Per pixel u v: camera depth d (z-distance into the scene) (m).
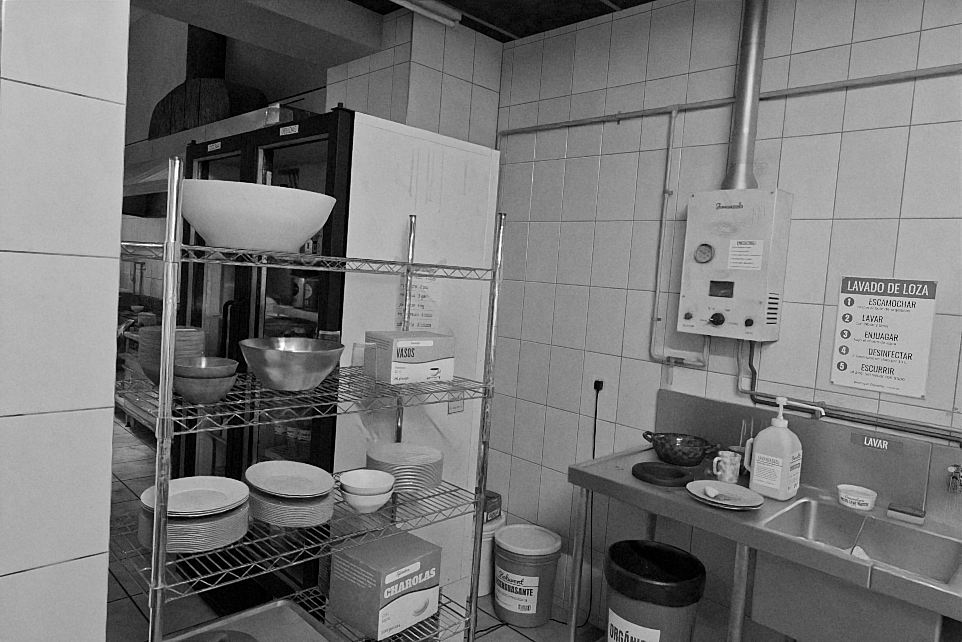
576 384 2.997
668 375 2.591
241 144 2.489
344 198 2.039
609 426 2.866
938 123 2.011
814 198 2.266
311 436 2.096
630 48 2.805
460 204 2.388
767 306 2.242
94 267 1.238
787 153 2.333
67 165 1.191
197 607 2.825
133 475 4.408
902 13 2.081
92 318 1.244
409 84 2.952
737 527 1.826
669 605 2.087
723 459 2.232
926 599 1.506
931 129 2.023
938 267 2.007
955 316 1.975
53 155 1.174
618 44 2.849
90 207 1.224
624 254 2.818
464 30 3.156
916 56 2.053
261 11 2.721
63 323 1.210
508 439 3.302
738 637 1.865
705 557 2.541
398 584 1.780
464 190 2.395
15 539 1.189
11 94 1.122
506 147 3.331
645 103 2.750
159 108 6.075
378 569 1.746
